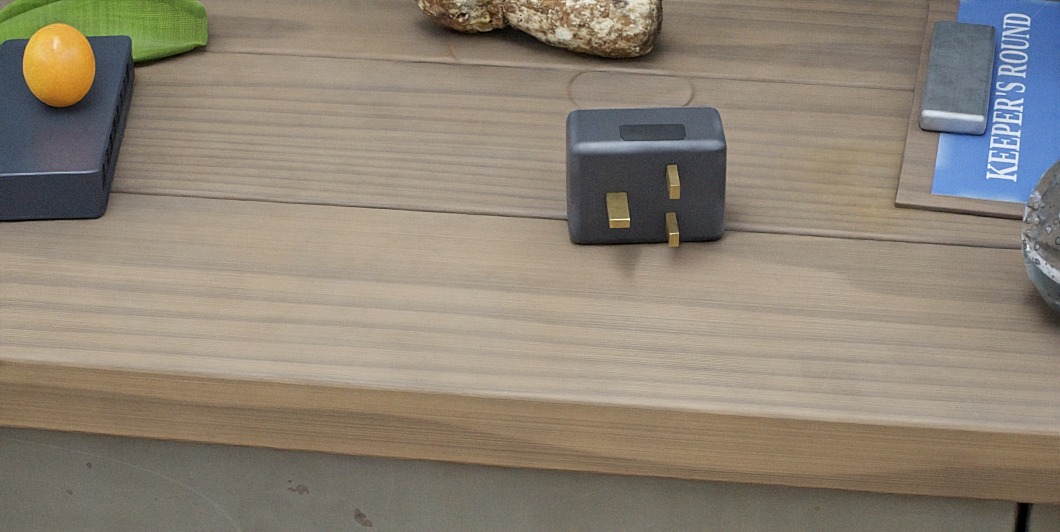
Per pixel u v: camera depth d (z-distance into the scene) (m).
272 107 1.162
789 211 1.076
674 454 0.963
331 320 1.004
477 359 0.980
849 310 1.008
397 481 1.006
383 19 1.241
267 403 0.977
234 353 0.984
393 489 1.008
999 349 0.983
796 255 1.045
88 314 1.009
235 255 1.048
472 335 0.994
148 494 1.027
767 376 0.968
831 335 0.992
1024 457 0.942
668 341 0.990
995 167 1.101
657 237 1.050
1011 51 1.200
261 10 1.252
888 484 0.957
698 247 1.051
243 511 1.025
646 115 1.048
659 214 1.044
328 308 1.012
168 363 0.978
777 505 0.987
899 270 1.034
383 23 1.237
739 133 1.137
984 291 1.020
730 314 1.006
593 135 1.033
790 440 0.952
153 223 1.071
